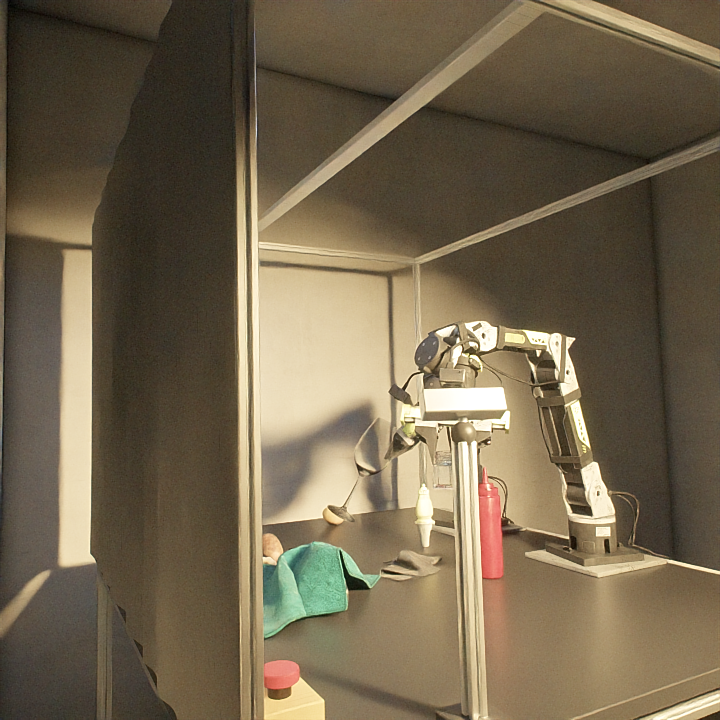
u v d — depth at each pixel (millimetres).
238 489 523
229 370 541
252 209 546
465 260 2557
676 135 2870
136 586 934
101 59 1953
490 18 1957
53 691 1760
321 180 1366
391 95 2423
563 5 753
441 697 726
